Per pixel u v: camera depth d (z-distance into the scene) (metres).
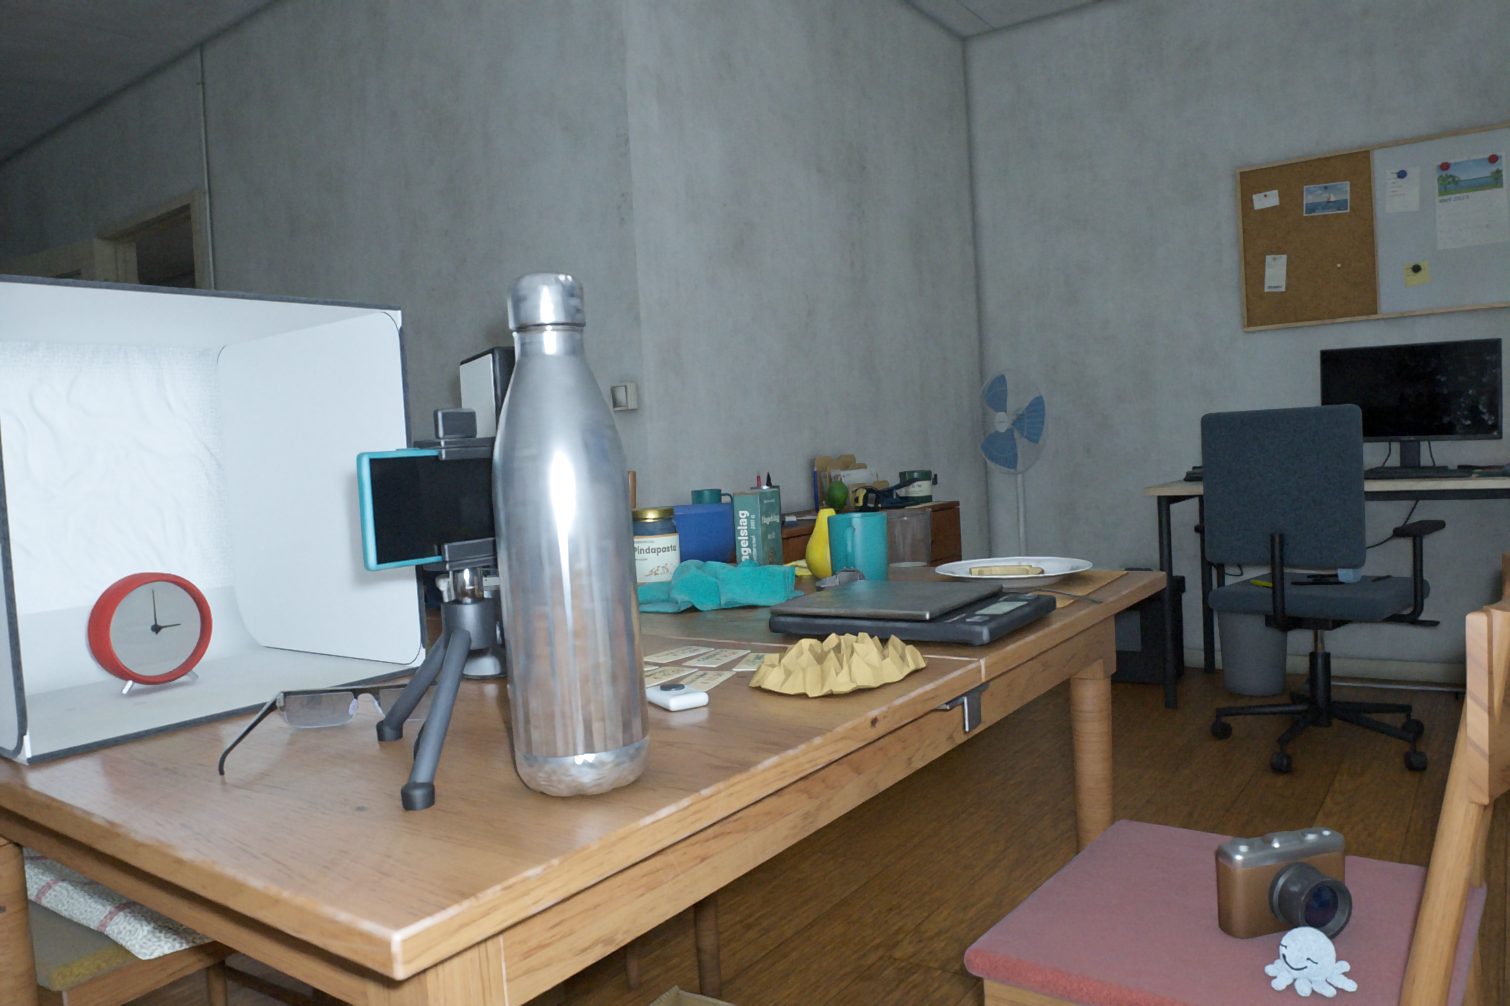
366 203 3.436
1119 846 1.228
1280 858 0.985
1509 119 3.368
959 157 4.393
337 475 1.083
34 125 4.724
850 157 3.671
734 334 3.108
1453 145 3.457
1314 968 0.880
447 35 3.149
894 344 3.897
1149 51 4.023
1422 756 2.715
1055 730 3.349
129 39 3.888
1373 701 3.425
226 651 1.161
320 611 1.120
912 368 4.008
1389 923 0.988
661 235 2.853
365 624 1.073
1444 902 0.760
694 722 0.770
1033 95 4.304
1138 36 4.042
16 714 0.746
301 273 3.683
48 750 0.769
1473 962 1.055
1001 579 1.301
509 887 0.493
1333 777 2.730
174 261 7.933
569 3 2.849
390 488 0.653
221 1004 1.593
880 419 3.800
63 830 0.647
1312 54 3.695
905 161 4.002
